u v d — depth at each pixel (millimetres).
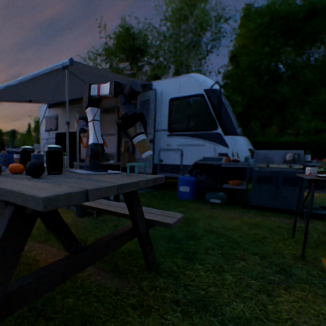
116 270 1427
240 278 1362
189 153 4344
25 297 659
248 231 2241
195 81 4121
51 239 1928
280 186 2953
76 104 6133
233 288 1254
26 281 663
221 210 3117
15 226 563
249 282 1312
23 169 937
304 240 1627
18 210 567
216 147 4024
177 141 4468
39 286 701
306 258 1665
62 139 3204
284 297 1164
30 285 670
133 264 1498
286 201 2931
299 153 3184
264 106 11521
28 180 706
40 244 1811
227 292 1215
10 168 906
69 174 965
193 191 3879
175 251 1647
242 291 1226
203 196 4228
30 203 473
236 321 990
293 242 1938
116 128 5373
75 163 2726
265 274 1403
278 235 2162
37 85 3947
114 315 1018
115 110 5317
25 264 1458
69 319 985
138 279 1330
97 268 1436
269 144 6564
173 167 4554
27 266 1447
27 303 667
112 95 858
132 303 1106
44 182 678
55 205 472
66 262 797
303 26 9819
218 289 1236
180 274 1367
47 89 4332
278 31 10721
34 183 636
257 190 3122
